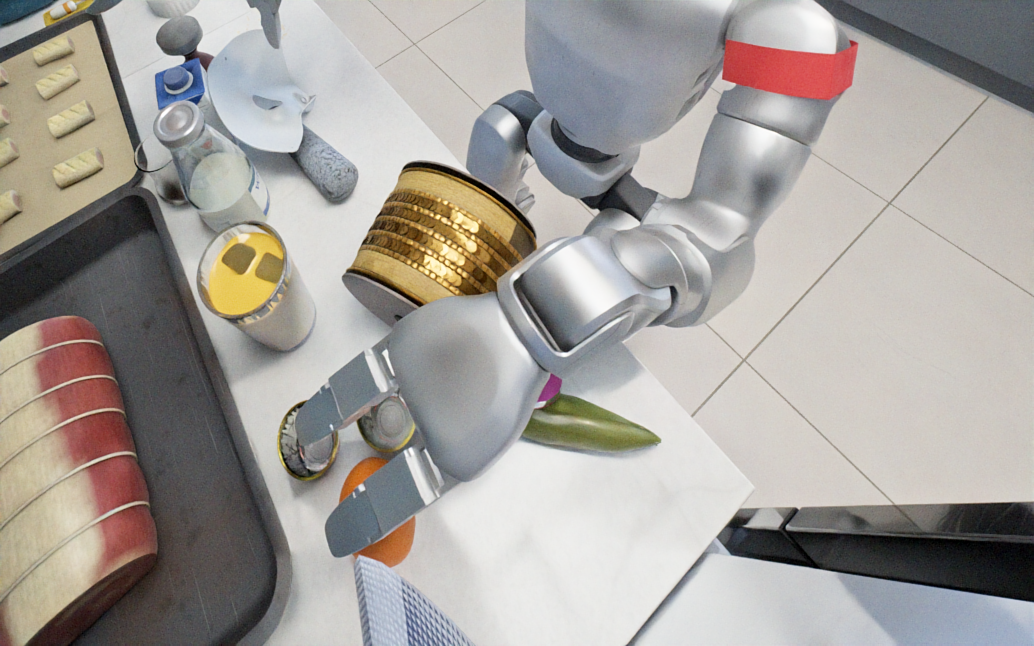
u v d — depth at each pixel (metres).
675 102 0.515
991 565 0.193
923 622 0.177
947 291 1.154
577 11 0.516
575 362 0.282
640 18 0.465
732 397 1.088
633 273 0.311
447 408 0.294
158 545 0.401
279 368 0.472
